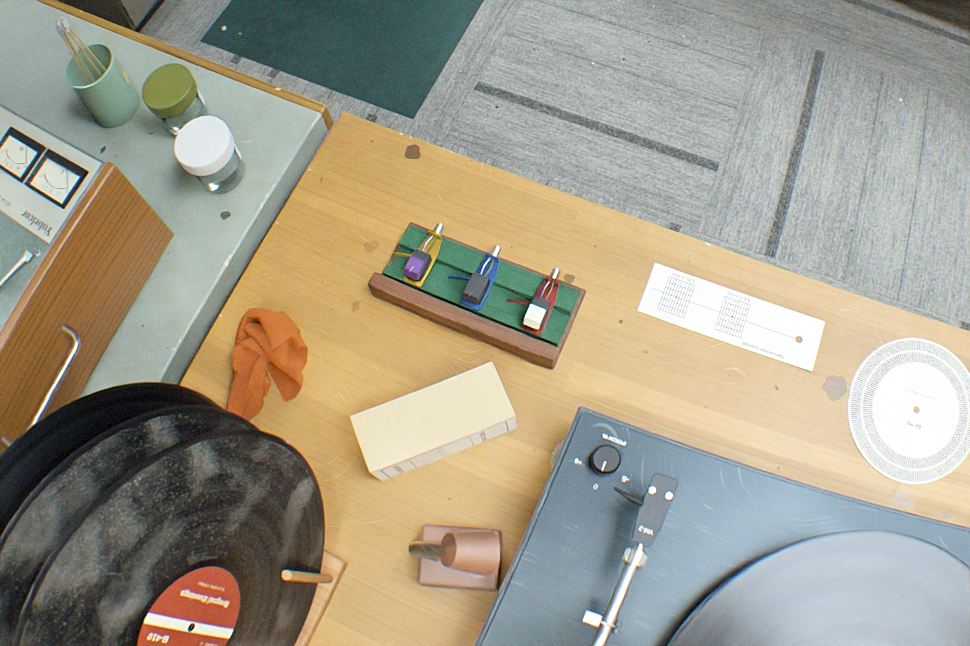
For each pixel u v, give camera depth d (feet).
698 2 6.691
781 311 2.256
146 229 2.216
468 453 2.051
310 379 2.168
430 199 2.496
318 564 1.755
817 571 1.554
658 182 5.721
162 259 2.378
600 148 5.891
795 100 6.107
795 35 6.479
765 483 1.766
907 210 5.532
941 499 1.900
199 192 2.517
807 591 1.529
